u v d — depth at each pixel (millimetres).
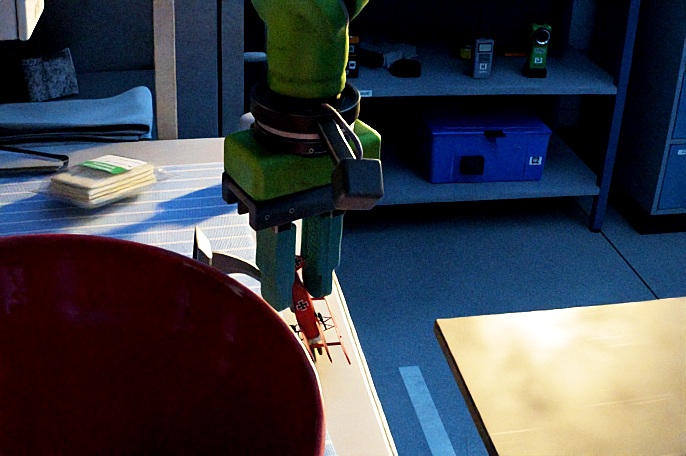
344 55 538
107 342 503
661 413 591
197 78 1547
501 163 2718
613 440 566
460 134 2647
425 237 2751
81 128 1206
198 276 471
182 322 485
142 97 1246
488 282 2532
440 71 2615
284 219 572
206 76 1548
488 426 578
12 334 495
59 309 497
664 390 614
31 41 1454
